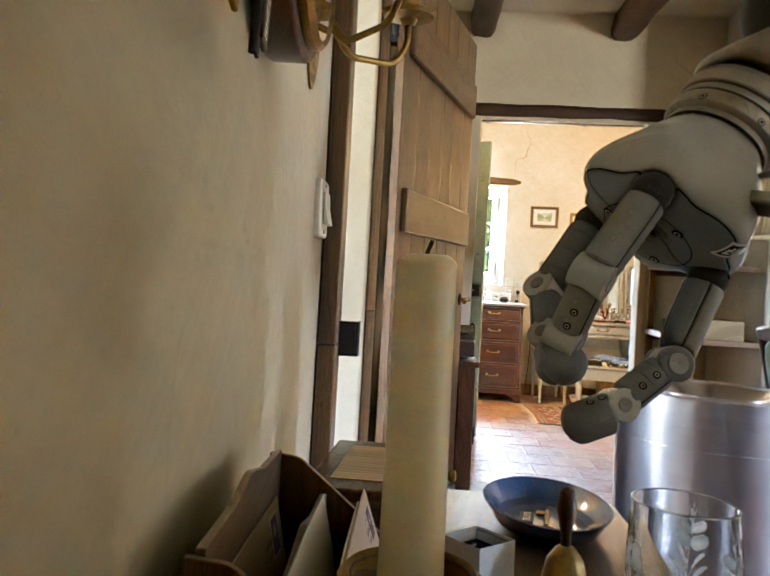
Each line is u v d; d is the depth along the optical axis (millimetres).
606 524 879
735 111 394
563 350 373
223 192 585
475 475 4420
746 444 2093
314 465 1179
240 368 675
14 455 304
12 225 291
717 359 4545
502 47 4791
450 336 254
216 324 586
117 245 389
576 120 4772
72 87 334
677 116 404
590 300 361
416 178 2438
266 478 610
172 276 476
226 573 433
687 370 388
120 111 385
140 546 453
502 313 7048
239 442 691
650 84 4757
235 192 622
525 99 4785
